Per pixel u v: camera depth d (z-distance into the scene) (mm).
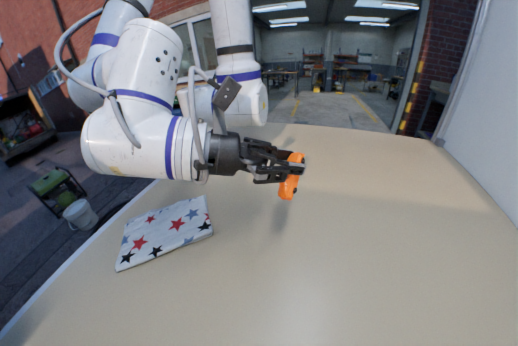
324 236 377
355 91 6000
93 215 1334
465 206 382
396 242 338
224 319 252
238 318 253
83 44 2858
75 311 234
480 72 430
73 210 1212
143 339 216
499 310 168
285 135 867
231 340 225
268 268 327
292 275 311
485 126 429
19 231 1218
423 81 1826
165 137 193
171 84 219
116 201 1613
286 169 246
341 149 711
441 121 670
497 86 362
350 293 269
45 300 236
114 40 216
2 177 2632
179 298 280
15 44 3357
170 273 322
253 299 279
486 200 383
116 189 1797
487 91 409
